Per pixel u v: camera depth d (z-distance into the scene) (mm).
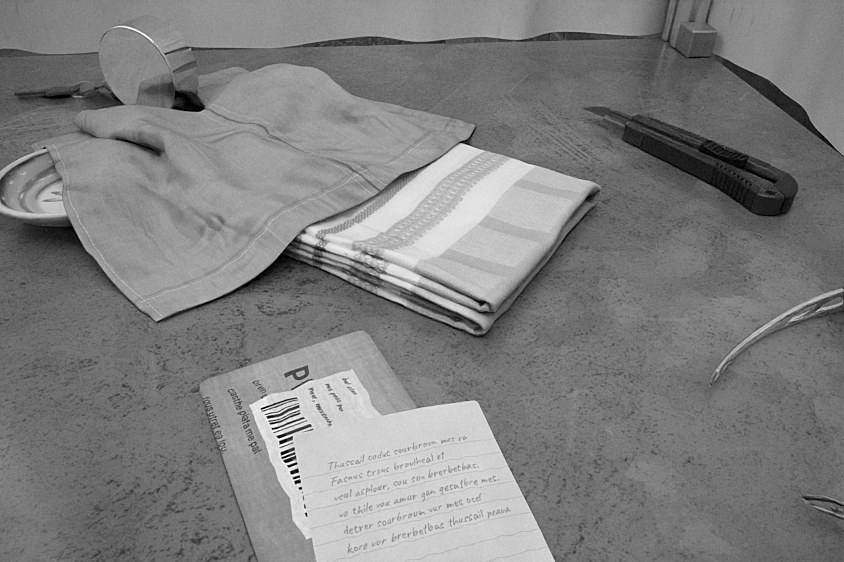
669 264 396
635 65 654
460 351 335
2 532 253
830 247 413
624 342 342
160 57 500
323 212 391
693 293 375
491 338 343
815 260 402
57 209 416
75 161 435
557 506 266
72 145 444
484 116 554
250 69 627
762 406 310
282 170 417
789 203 438
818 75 559
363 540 249
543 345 340
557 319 355
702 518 263
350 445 284
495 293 336
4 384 312
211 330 344
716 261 399
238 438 285
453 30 700
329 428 290
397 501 263
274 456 278
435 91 594
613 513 264
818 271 393
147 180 416
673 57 675
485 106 570
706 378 323
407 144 467
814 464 284
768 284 383
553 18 719
